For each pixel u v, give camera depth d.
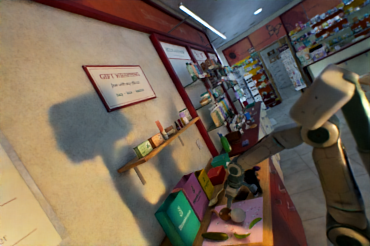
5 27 0.781
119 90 1.172
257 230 0.829
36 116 0.740
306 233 1.698
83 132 0.877
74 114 0.876
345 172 0.550
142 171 1.084
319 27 5.951
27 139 0.686
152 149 0.976
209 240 0.918
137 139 1.154
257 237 0.794
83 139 0.864
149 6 2.121
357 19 5.583
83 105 0.935
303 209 1.960
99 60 1.153
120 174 0.953
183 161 1.476
